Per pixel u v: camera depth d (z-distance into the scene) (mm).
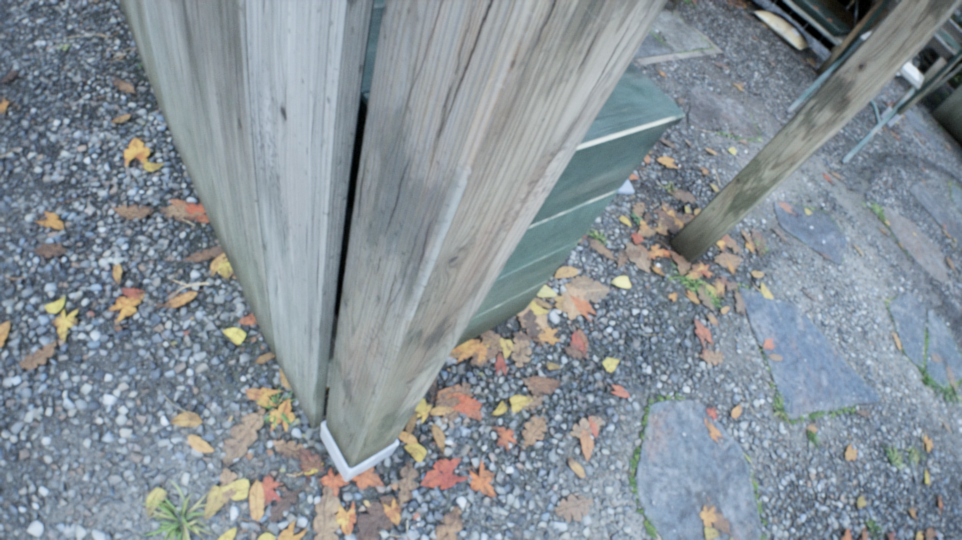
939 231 2257
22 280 814
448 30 191
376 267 346
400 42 221
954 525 1205
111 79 1137
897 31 826
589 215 779
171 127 969
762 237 1620
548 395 1049
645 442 1048
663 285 1347
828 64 2767
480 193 245
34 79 1063
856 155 2336
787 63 2750
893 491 1203
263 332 841
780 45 2902
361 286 387
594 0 172
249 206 543
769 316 1409
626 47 213
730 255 1506
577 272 1258
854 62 911
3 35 1101
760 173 1160
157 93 1001
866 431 1291
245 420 824
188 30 514
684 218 1532
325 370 598
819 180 2028
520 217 305
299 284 479
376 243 330
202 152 710
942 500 1245
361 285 386
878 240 1929
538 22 165
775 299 1464
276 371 896
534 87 197
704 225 1334
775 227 1696
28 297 806
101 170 994
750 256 1550
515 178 255
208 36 441
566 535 889
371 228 327
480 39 179
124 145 1050
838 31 2690
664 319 1276
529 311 1143
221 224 802
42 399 730
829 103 980
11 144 951
